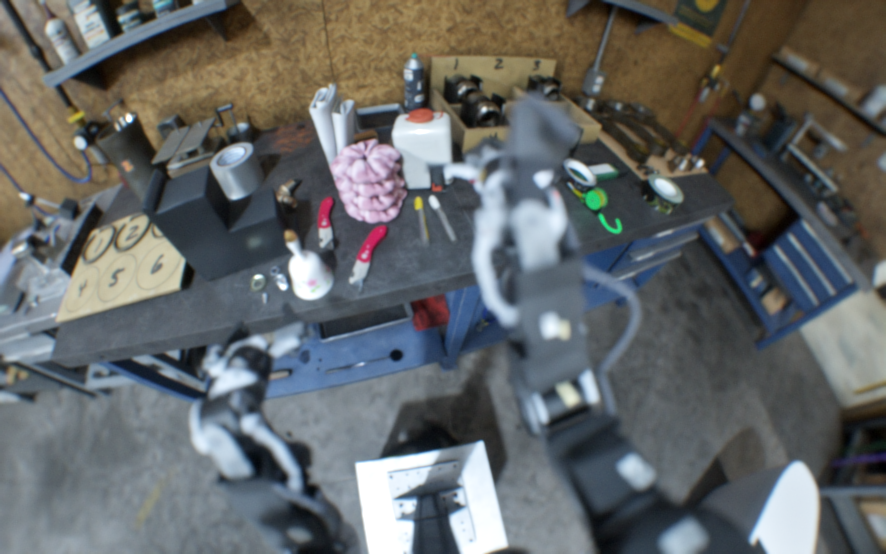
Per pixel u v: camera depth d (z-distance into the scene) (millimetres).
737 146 1262
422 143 594
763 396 1114
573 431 236
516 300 259
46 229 555
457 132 807
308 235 615
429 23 791
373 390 1247
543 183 218
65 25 310
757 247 1618
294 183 689
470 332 1208
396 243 609
